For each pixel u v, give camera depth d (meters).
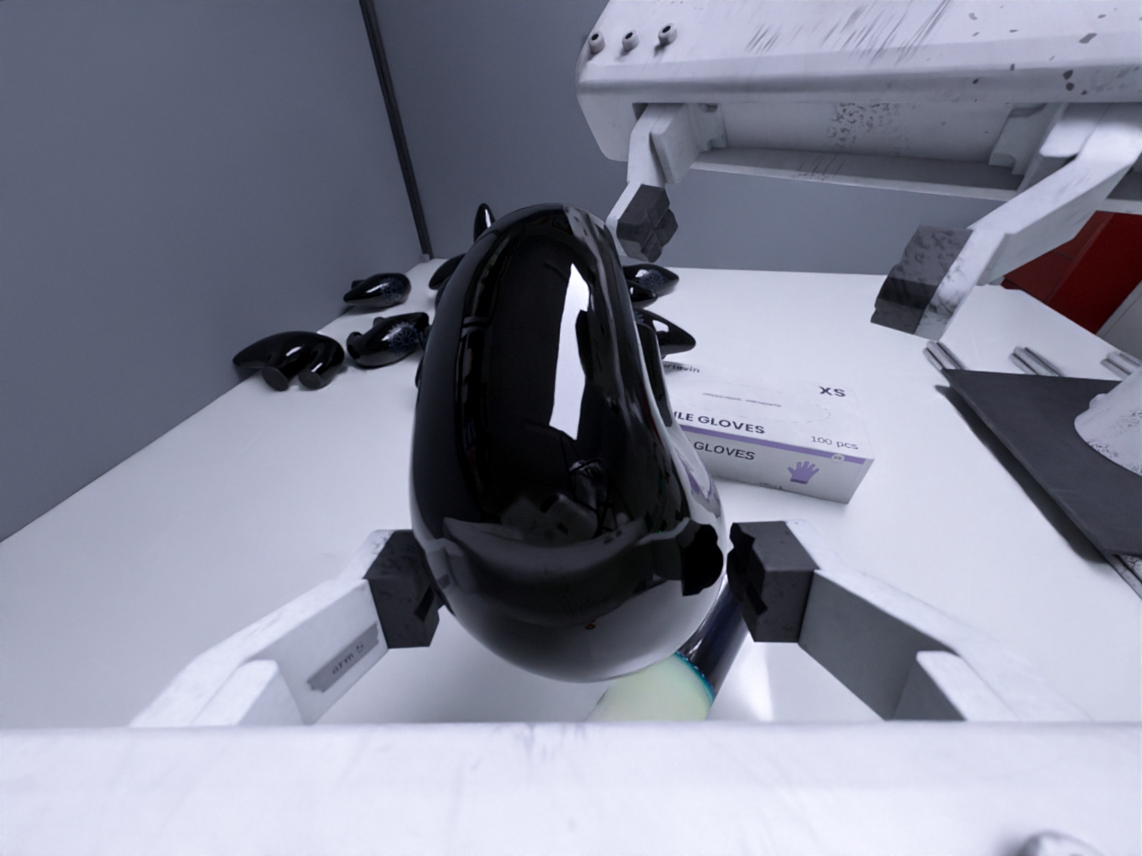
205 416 0.582
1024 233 0.085
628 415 0.062
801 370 0.625
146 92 0.498
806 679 0.304
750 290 0.871
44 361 0.439
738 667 0.311
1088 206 0.085
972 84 0.090
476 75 0.842
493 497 0.055
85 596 0.374
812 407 0.449
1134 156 0.077
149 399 0.533
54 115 0.428
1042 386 0.530
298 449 0.521
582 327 0.065
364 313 0.842
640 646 0.068
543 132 0.878
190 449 0.528
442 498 0.059
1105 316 1.384
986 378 0.548
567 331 0.064
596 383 0.061
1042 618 0.333
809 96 0.111
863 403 0.557
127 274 0.498
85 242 0.460
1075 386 0.528
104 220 0.473
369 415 0.572
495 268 0.072
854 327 0.727
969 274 0.085
